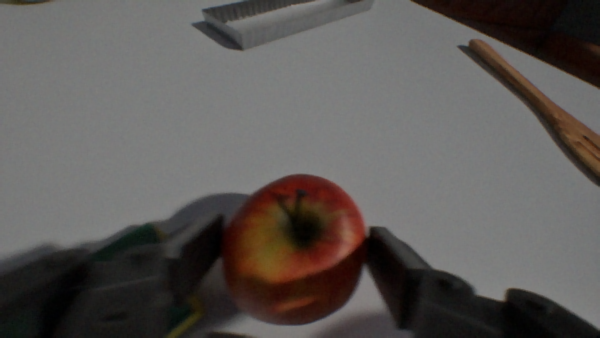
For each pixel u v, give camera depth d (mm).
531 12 813
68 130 184
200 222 88
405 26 402
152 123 197
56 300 51
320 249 82
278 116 217
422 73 297
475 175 191
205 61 269
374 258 91
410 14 448
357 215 93
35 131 180
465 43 378
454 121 237
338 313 121
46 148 171
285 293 74
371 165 188
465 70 314
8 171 156
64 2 347
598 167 202
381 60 309
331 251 81
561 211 175
